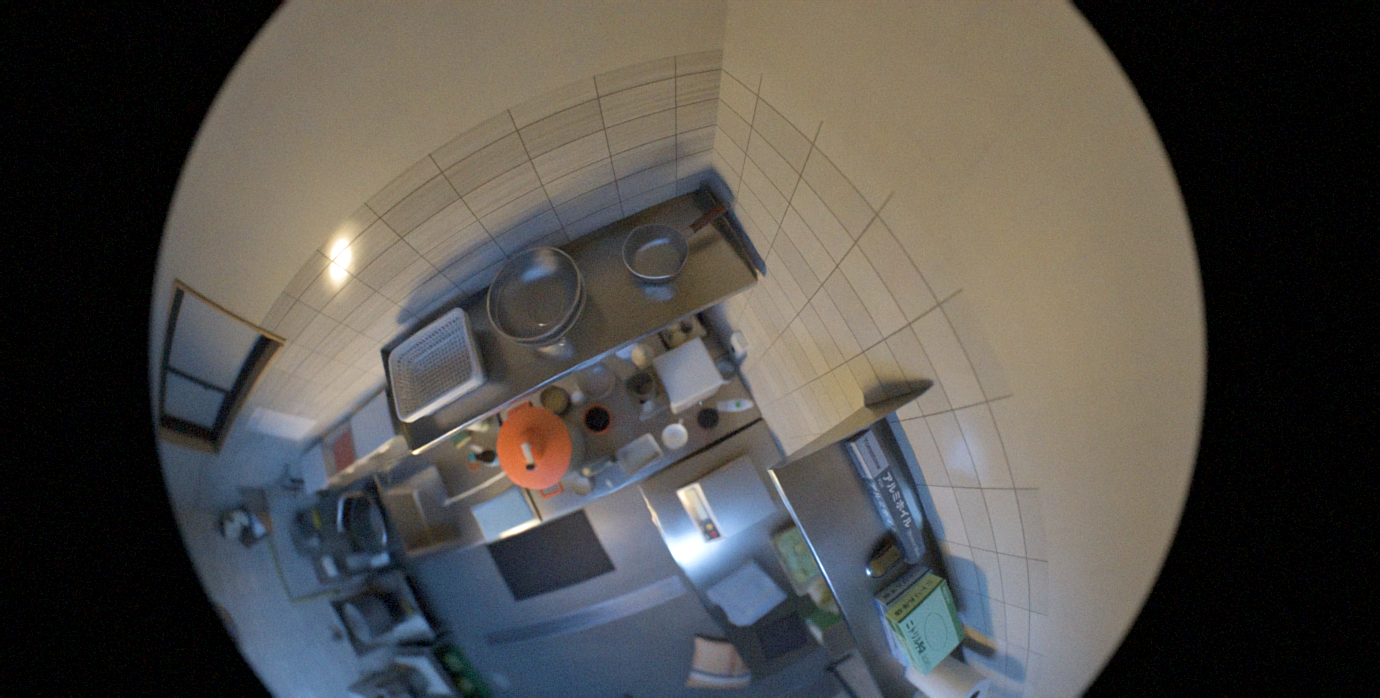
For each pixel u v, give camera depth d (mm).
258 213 175
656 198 792
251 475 507
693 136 641
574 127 492
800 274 656
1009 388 267
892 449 573
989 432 316
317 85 128
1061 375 184
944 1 98
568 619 1823
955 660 325
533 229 680
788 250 653
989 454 322
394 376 633
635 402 1137
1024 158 144
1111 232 80
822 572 519
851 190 405
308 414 629
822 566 517
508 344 744
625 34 353
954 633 342
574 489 1278
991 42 93
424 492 1506
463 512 1265
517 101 386
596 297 774
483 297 779
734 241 802
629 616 1846
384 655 1111
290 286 330
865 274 469
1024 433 252
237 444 369
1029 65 74
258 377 355
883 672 420
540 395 1352
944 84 176
